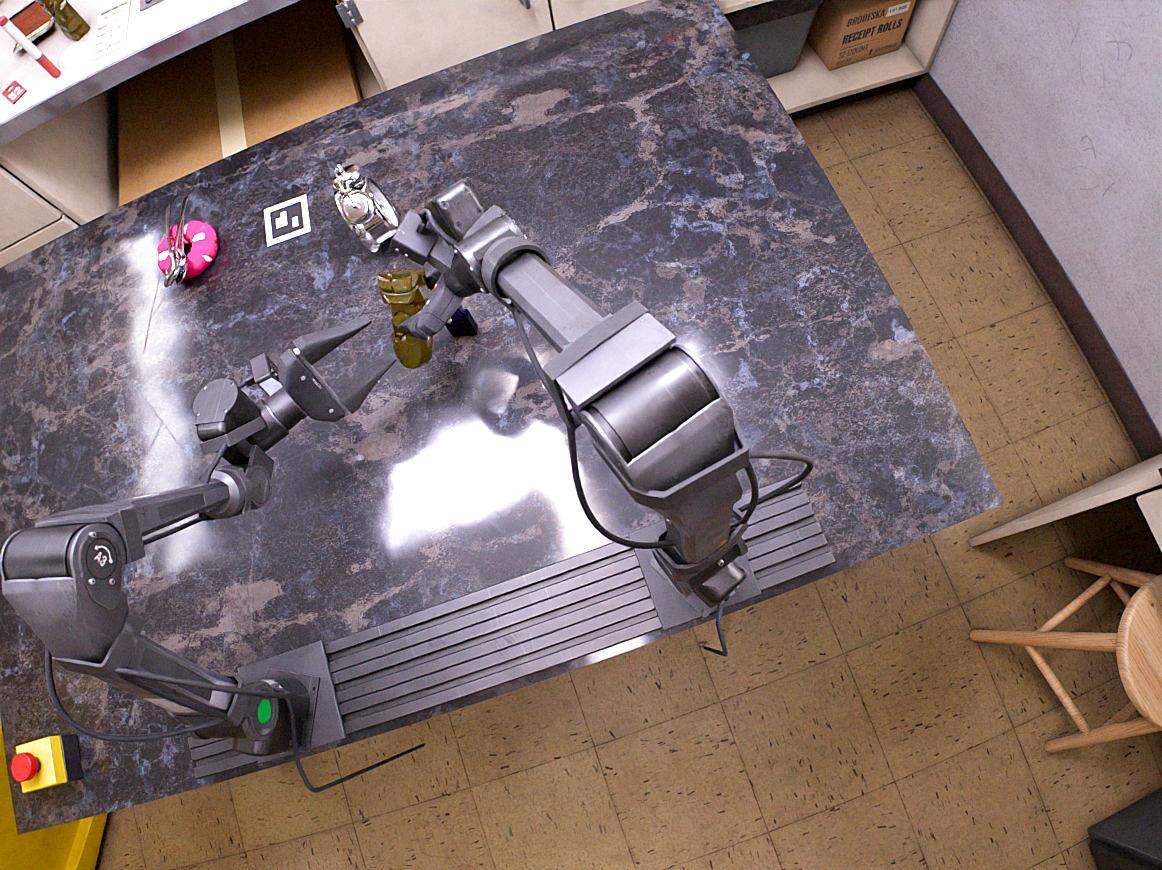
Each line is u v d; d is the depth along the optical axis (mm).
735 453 432
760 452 455
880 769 1384
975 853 1306
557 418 929
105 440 1004
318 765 1516
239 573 915
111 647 501
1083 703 1365
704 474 430
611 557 833
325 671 817
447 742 1503
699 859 1374
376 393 971
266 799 1504
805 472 582
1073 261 1518
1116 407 1534
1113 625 1403
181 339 1041
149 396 1017
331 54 1409
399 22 1146
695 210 1001
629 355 443
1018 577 1463
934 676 1426
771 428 892
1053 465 1525
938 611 1465
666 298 963
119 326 1066
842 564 831
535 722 1496
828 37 1706
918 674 1432
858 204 1784
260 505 760
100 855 1497
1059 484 1511
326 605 889
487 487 912
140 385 1026
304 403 813
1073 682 1381
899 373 894
